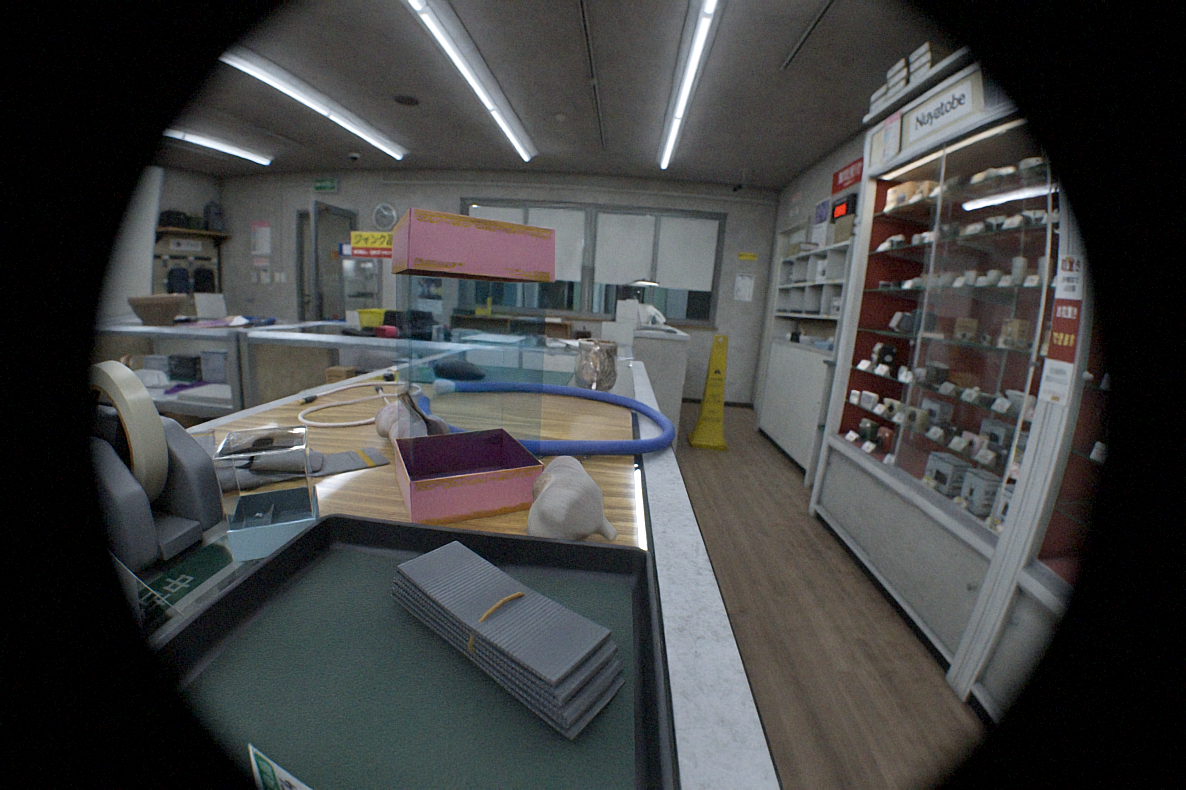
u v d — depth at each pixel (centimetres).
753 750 16.8
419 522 31.0
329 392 66.9
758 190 483.4
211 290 505.9
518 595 20.1
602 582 26.3
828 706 121.4
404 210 509.8
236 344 156.6
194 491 25.6
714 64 238.5
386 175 501.9
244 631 19.0
